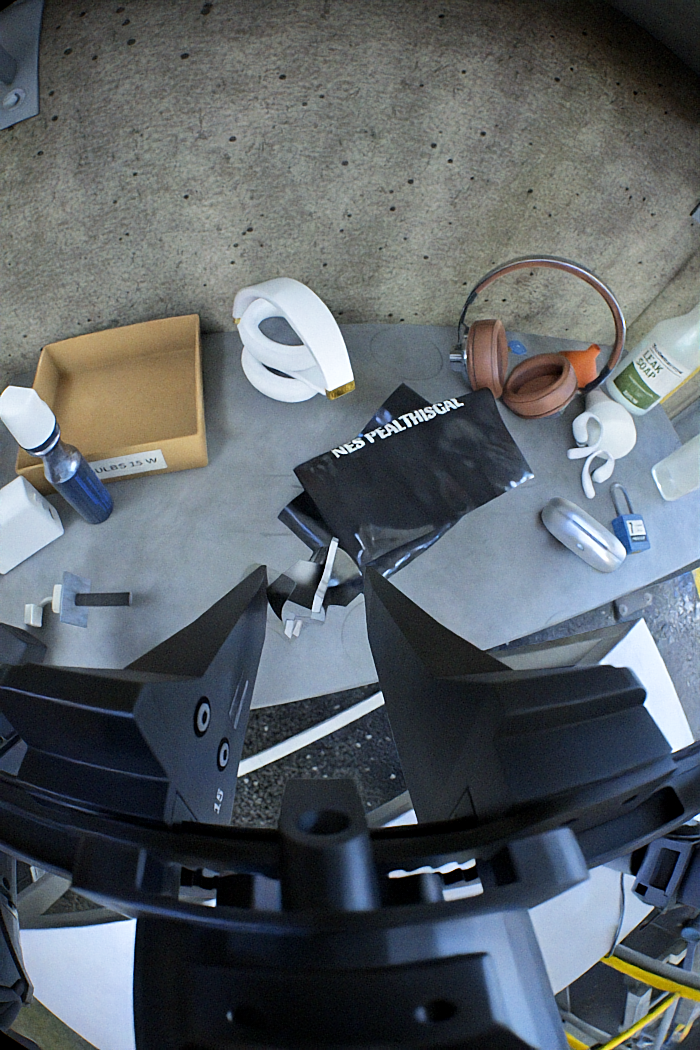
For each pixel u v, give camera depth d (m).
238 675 0.089
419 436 0.370
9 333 0.273
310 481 0.339
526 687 0.052
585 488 0.421
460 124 0.219
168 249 0.281
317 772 1.004
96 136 0.145
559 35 0.111
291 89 0.168
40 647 0.232
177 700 0.056
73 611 0.251
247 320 0.313
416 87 0.181
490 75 0.167
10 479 0.286
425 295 0.428
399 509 0.334
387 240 0.342
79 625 0.255
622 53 0.111
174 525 0.314
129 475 0.312
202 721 0.064
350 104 0.192
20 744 0.107
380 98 0.189
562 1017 0.394
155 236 0.262
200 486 0.332
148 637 0.277
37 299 0.259
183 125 0.171
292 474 0.356
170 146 0.185
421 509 0.341
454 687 0.063
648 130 0.195
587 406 0.451
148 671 0.065
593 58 0.128
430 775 0.074
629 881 0.258
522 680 0.053
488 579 0.361
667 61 0.098
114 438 0.325
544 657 0.525
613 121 0.196
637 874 0.209
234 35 0.106
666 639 1.442
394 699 0.096
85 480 0.245
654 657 0.369
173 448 0.298
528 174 0.274
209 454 0.345
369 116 0.206
